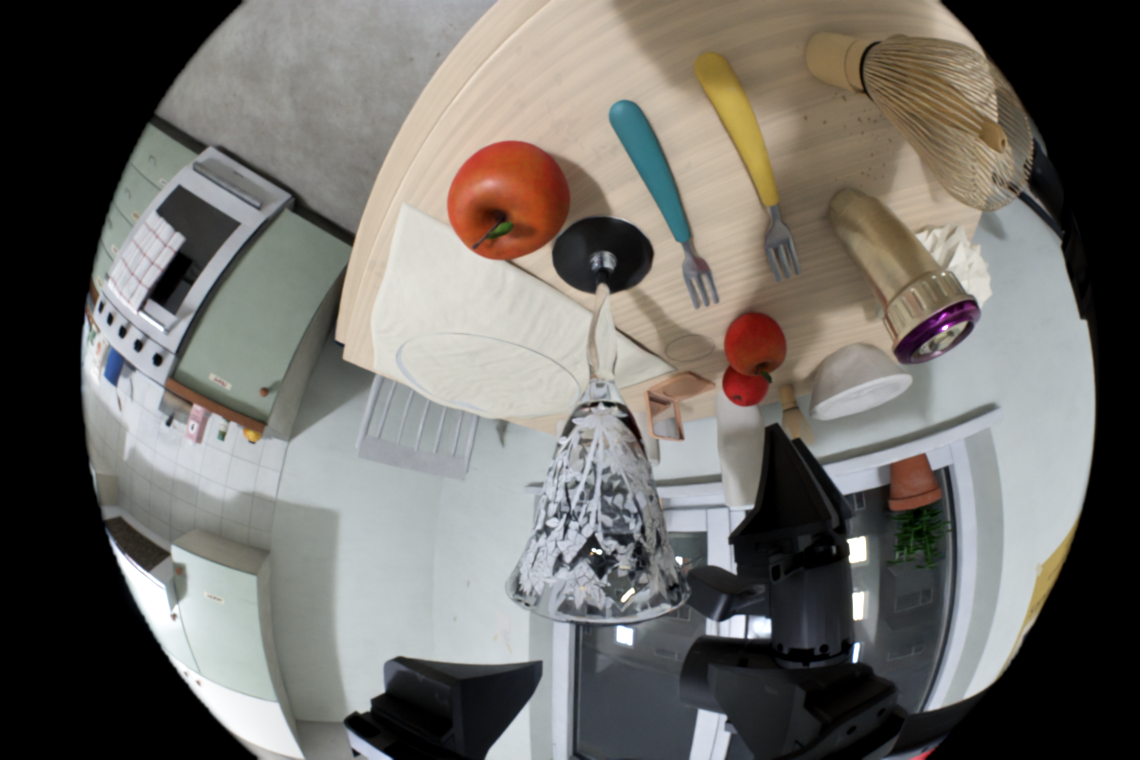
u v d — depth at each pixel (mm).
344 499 902
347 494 923
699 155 108
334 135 423
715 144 101
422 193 126
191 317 224
